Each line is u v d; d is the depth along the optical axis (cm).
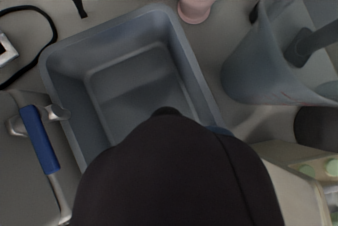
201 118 23.2
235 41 25.5
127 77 24.8
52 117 13.4
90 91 24.5
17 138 13.4
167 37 22.4
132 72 24.8
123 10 25.4
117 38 20.3
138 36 21.6
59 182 15.5
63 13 25.3
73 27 25.2
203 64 25.3
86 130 20.0
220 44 25.4
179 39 18.1
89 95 24.2
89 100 23.7
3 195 10.8
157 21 20.1
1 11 24.5
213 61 25.3
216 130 8.8
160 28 21.5
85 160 17.7
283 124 25.2
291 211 15.1
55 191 14.9
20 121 13.1
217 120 17.8
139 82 24.8
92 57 21.8
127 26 19.0
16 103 14.8
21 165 12.8
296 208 14.4
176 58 22.6
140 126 6.0
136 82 24.8
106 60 24.0
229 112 25.1
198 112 23.4
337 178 15.6
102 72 24.8
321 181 15.6
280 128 25.1
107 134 24.2
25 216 11.5
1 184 10.9
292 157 17.1
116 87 24.7
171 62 24.9
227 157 5.1
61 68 20.1
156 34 22.8
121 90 24.7
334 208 16.3
